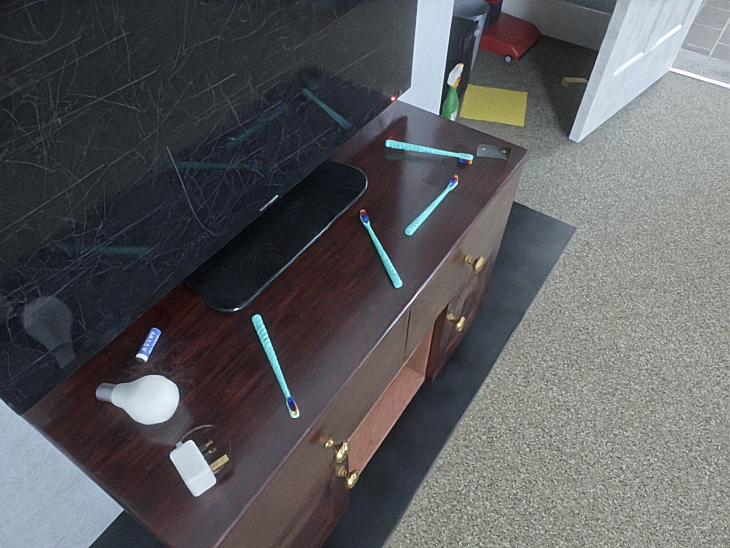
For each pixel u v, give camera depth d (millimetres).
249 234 884
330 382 727
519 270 1626
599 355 1482
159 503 623
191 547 594
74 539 1069
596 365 1461
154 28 569
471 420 1354
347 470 972
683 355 1485
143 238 688
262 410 700
